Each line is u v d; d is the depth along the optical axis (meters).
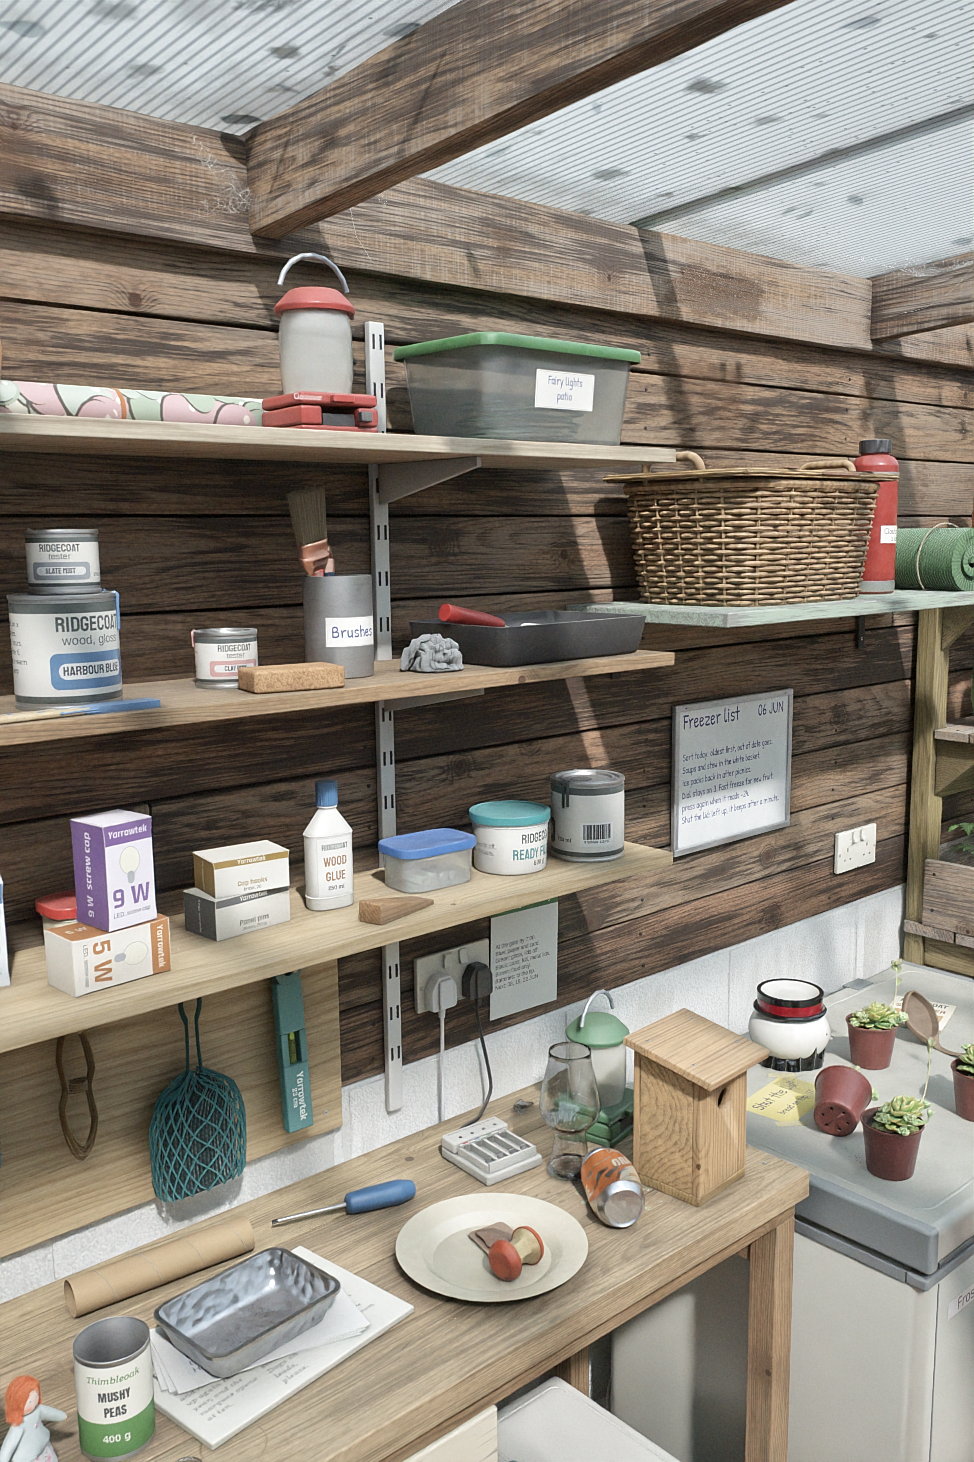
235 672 1.449
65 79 1.346
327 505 1.692
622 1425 1.992
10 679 1.432
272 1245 1.596
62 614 1.264
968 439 2.809
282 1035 1.678
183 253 1.513
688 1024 1.758
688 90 1.471
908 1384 1.721
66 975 1.312
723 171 1.767
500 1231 1.599
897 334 2.415
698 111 1.538
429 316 1.770
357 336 1.694
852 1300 1.772
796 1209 1.826
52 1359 1.379
